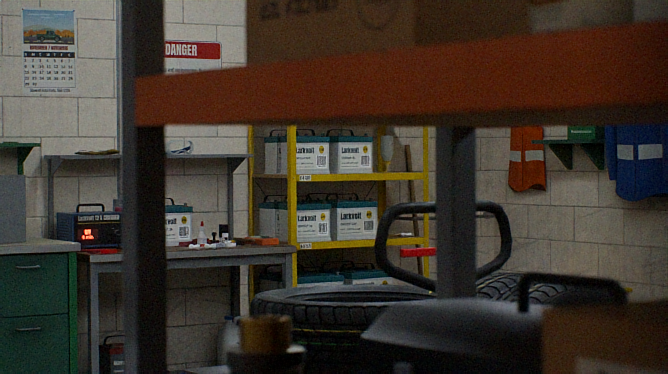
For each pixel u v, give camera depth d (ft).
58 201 24.357
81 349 24.615
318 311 12.404
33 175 24.110
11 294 21.737
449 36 3.906
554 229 27.933
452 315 4.742
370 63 3.747
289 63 4.084
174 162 25.526
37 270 21.957
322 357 12.374
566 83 3.123
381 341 4.851
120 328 25.003
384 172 26.844
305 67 4.013
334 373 12.389
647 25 2.918
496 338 4.488
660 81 0.188
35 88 24.105
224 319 26.109
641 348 3.037
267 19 4.491
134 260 4.959
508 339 4.448
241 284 26.290
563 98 3.132
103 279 24.820
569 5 3.451
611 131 25.938
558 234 27.839
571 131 26.775
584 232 27.228
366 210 26.075
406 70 3.615
